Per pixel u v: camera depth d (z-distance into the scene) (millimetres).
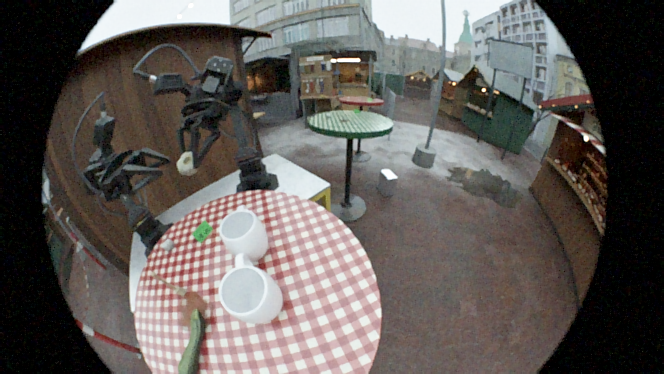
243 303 236
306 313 249
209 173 1482
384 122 1164
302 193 643
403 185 2185
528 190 1832
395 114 5776
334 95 3870
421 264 1253
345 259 340
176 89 160
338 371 157
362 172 2479
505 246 1137
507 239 1197
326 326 228
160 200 956
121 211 581
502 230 1323
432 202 1877
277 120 5400
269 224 427
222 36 1024
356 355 179
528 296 538
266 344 194
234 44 1222
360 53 3926
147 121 706
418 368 548
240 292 242
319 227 416
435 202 1872
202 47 894
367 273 309
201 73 198
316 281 302
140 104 594
